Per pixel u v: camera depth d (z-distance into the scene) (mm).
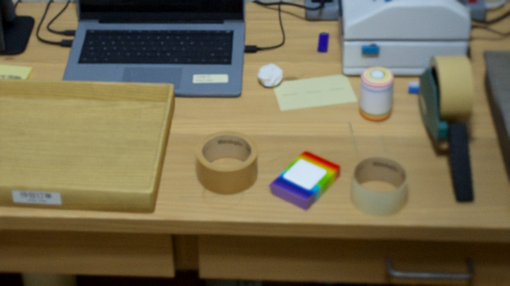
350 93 1789
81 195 1573
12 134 1746
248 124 1738
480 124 1701
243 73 1857
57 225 1596
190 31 1954
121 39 1946
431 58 1647
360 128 1712
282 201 1581
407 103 1758
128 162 1668
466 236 1526
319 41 1908
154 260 1644
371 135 1697
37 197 1587
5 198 1598
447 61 1603
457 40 1767
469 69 1589
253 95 1802
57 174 1655
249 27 1977
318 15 1970
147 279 2116
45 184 1637
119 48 1924
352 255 1595
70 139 1725
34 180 1647
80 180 1640
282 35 1948
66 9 2070
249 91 1813
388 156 1651
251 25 1982
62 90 1804
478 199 1559
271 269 1630
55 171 1661
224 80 1822
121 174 1646
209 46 1911
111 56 1903
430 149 1658
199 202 1591
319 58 1880
